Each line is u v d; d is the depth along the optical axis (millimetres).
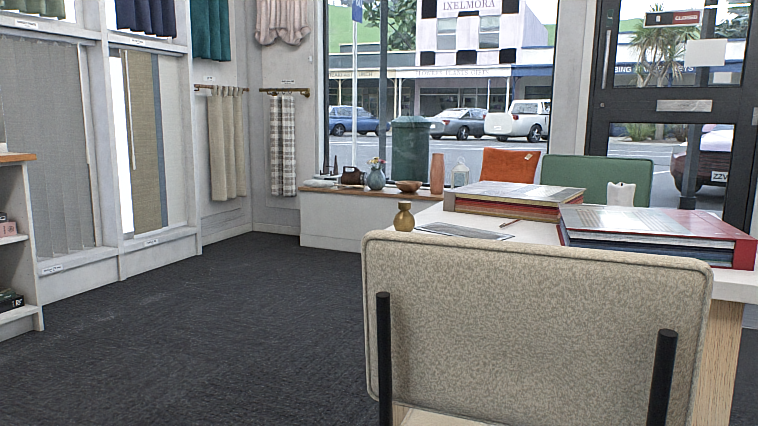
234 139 4123
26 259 2405
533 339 612
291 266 3527
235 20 4170
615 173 1911
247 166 4457
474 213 1430
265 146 4392
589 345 590
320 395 1922
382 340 643
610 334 578
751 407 1891
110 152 3045
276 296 2948
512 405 647
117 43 3075
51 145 2785
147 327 2506
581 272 572
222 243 4118
